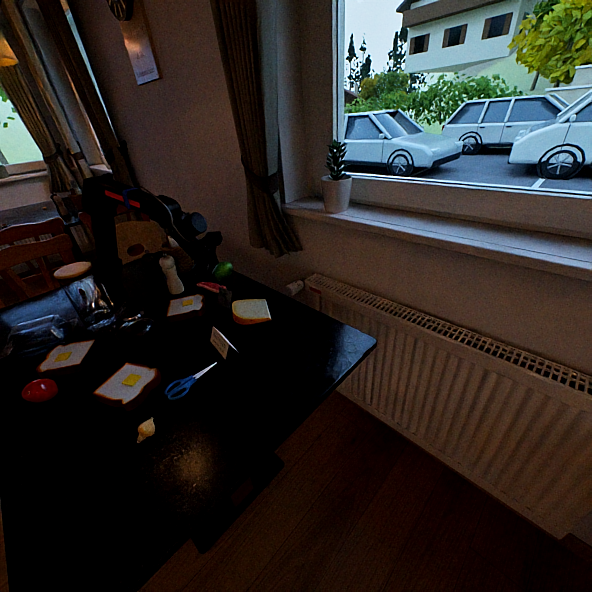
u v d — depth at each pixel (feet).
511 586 2.939
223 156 4.515
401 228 2.855
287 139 3.645
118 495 1.674
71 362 2.556
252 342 2.704
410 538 3.325
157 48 4.510
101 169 9.050
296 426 1.993
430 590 2.962
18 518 1.615
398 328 3.085
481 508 3.511
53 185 9.906
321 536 3.407
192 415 2.088
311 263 4.143
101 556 1.441
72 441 1.989
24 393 2.168
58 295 3.795
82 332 3.056
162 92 4.947
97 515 1.596
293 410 2.056
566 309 2.256
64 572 1.400
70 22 8.695
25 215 7.779
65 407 2.240
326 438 4.411
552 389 2.258
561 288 2.221
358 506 3.631
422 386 3.209
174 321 3.076
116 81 5.980
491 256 2.348
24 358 2.774
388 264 3.232
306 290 3.967
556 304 2.288
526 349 2.592
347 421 4.620
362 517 3.531
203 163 5.003
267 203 3.697
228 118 4.053
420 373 3.147
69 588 1.350
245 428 1.967
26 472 1.832
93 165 10.243
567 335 2.326
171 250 3.765
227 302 3.214
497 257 2.321
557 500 2.663
